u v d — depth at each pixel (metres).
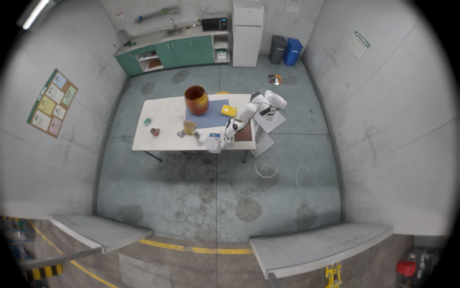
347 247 0.912
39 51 0.574
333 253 0.900
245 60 2.816
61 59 1.035
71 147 1.565
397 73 0.768
